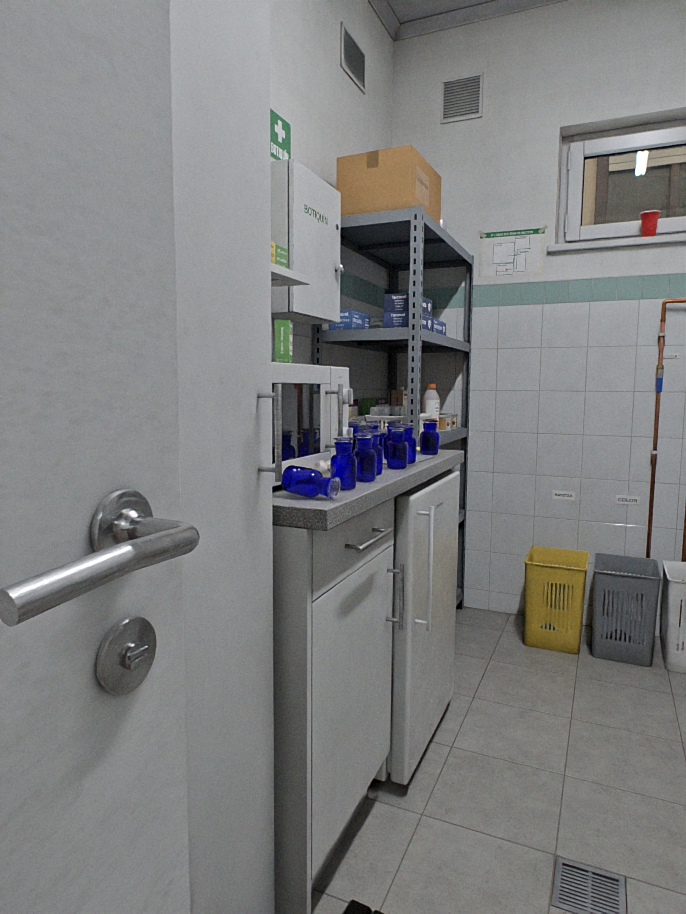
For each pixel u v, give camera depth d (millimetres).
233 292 955
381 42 2844
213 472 930
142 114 387
